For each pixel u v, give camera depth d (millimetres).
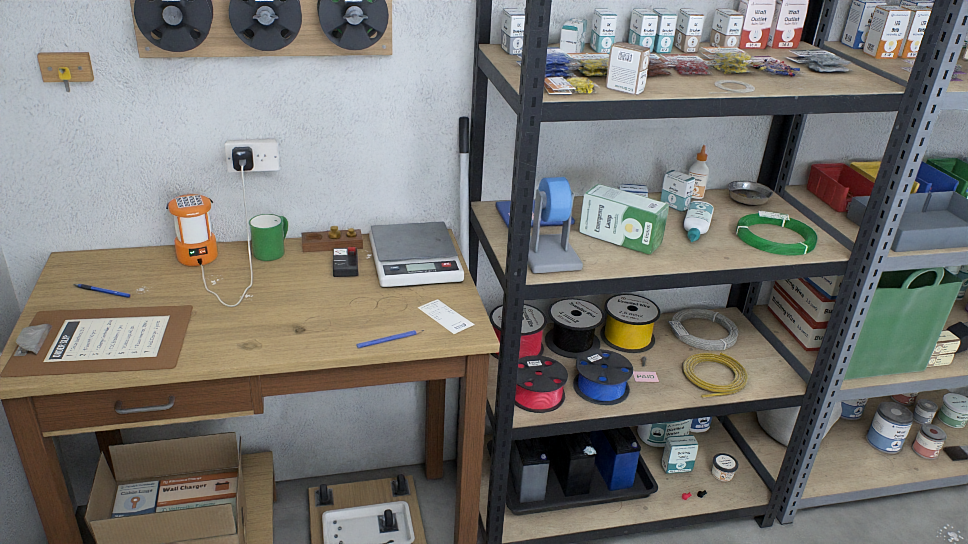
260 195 1958
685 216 2072
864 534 2372
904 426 2481
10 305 1910
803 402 2127
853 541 2346
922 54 1654
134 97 1775
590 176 2138
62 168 1819
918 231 1932
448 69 1902
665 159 2163
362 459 2474
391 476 2484
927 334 2148
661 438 2488
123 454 1960
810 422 2209
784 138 2180
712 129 2148
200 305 1739
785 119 2169
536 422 1964
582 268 1806
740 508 2307
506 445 1964
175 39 1646
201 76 1784
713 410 2069
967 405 2652
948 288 2074
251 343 1626
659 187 2205
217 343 1621
